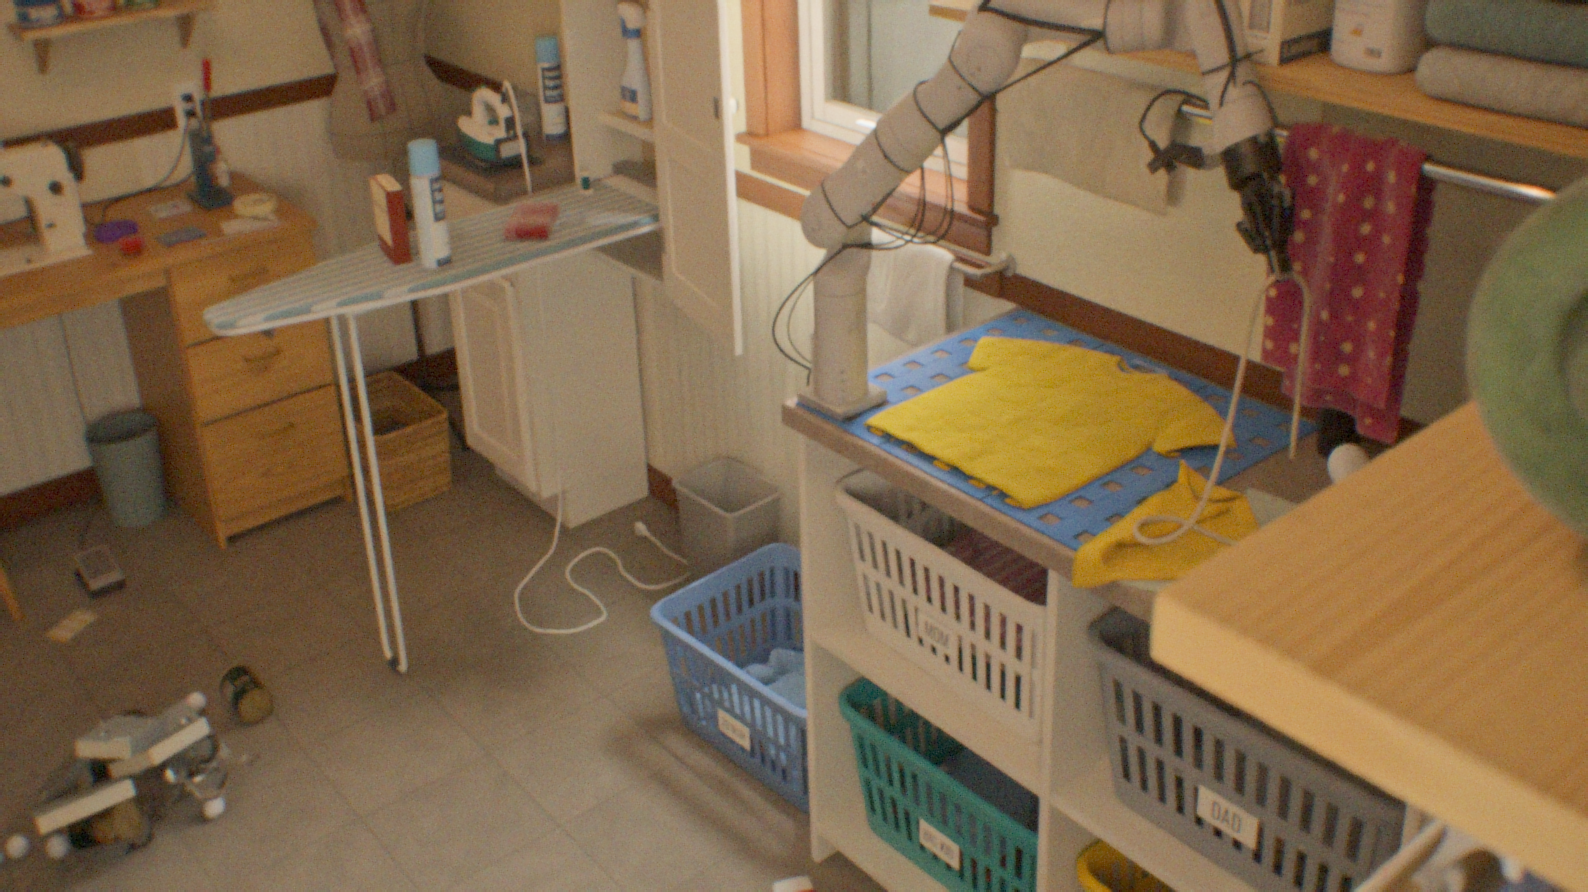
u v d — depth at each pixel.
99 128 4.201
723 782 3.273
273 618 3.885
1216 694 2.576
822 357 2.584
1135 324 2.790
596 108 3.808
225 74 4.392
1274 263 2.032
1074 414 2.547
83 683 3.665
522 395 4.034
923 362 2.777
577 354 4.081
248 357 4.065
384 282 3.269
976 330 2.895
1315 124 2.152
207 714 3.542
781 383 3.732
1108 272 2.812
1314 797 2.254
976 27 2.161
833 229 2.462
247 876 3.068
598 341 4.114
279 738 3.455
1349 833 2.181
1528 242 0.407
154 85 4.274
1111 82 2.405
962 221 3.023
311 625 3.852
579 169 3.825
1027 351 2.781
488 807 3.227
